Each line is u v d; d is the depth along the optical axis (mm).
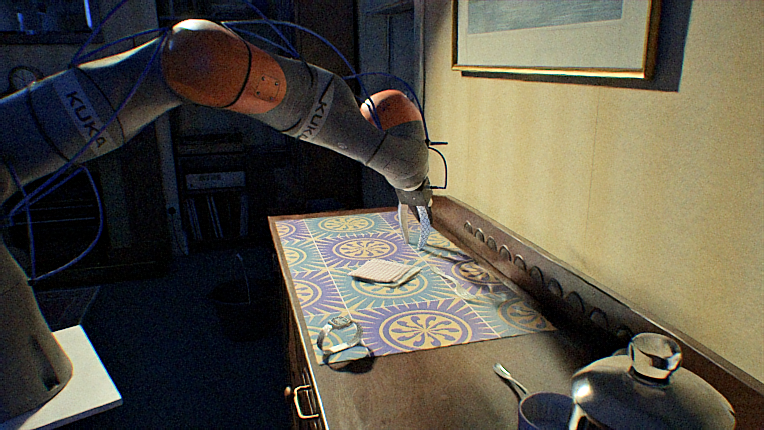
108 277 3616
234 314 2757
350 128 1013
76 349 1049
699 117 742
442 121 1646
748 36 663
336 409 771
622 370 436
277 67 914
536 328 988
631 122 869
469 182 1493
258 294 3025
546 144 1110
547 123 1100
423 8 1705
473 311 1057
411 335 970
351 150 1040
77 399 894
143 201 3903
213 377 2536
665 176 810
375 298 1121
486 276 1224
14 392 850
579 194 1018
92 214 3916
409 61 2204
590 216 991
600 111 940
